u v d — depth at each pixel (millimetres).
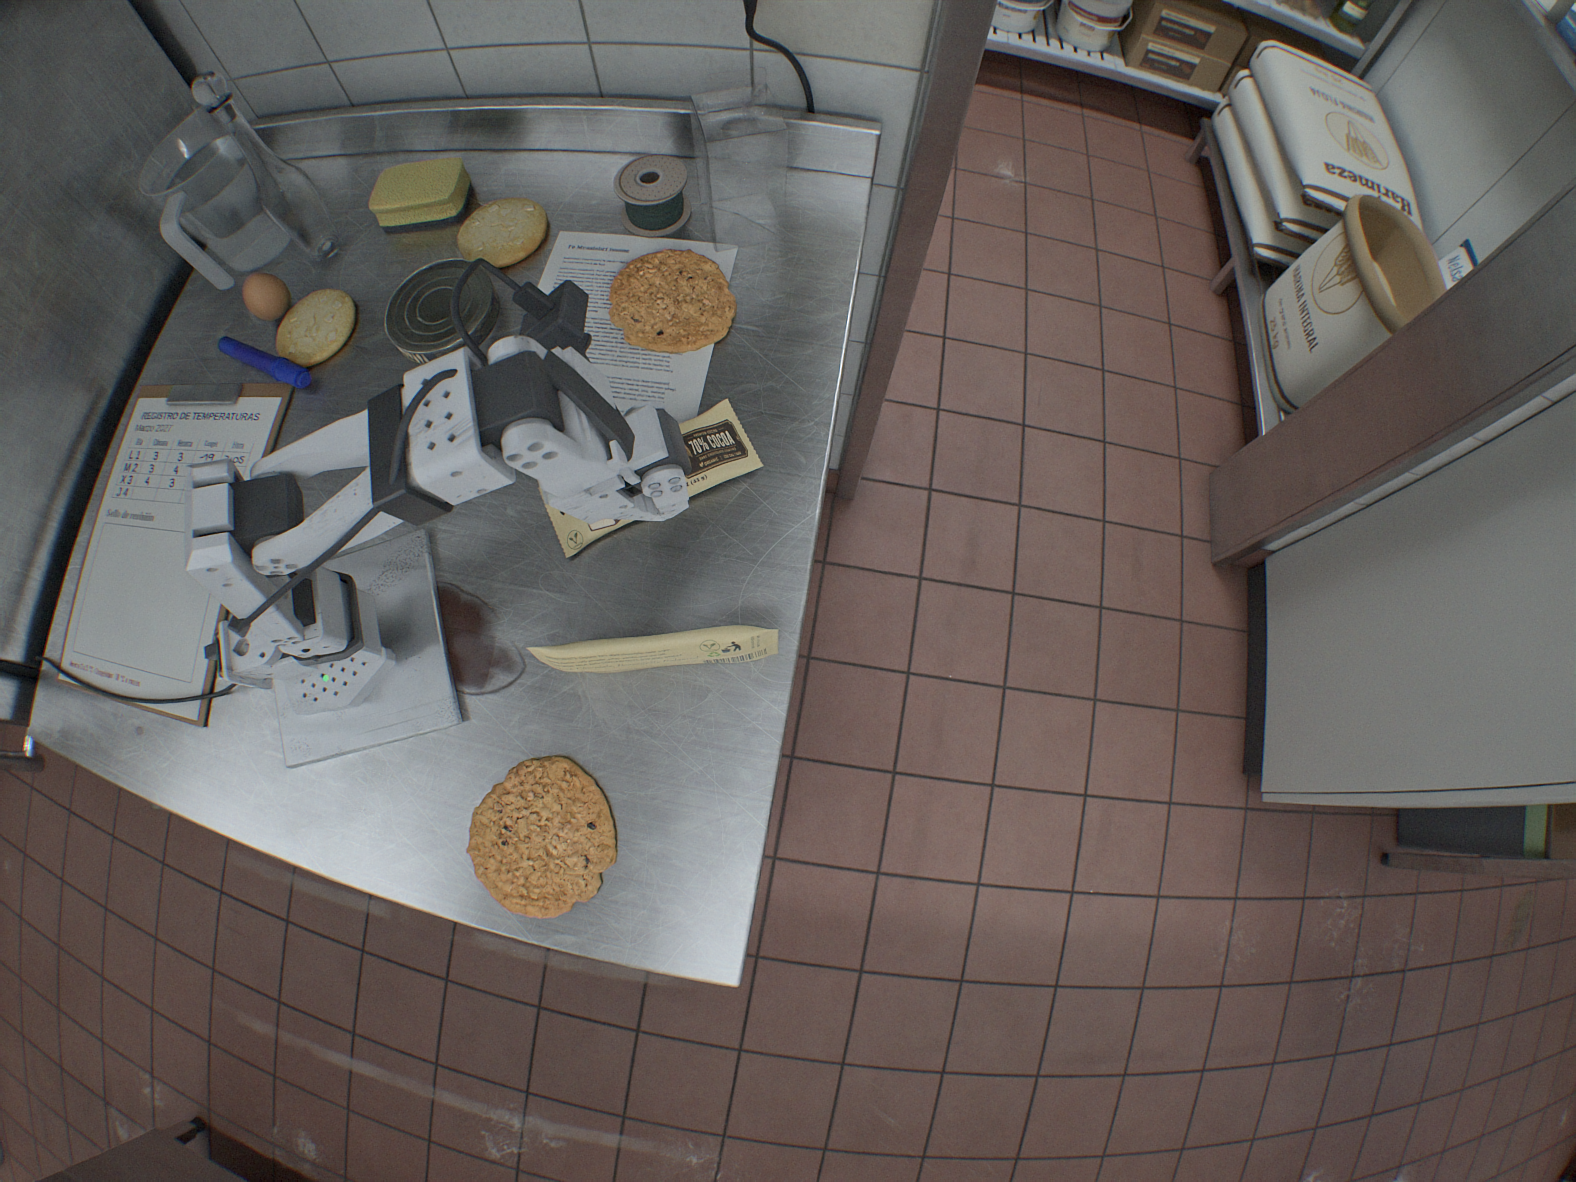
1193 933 1239
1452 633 816
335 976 1190
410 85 583
